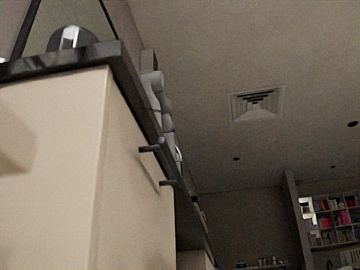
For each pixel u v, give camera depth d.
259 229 5.094
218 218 5.301
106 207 0.327
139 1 2.370
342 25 2.614
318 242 4.595
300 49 2.838
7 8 0.912
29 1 1.042
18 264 0.278
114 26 1.990
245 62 2.947
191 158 4.473
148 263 0.450
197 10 2.458
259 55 2.881
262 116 3.686
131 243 0.390
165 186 0.639
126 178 0.403
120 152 0.394
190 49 2.786
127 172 0.411
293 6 2.454
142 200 0.462
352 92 3.377
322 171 5.017
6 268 0.277
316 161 4.713
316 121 3.820
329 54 2.899
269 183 5.320
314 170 4.972
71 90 0.379
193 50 2.797
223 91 3.280
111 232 0.332
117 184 0.369
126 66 0.399
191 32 2.632
